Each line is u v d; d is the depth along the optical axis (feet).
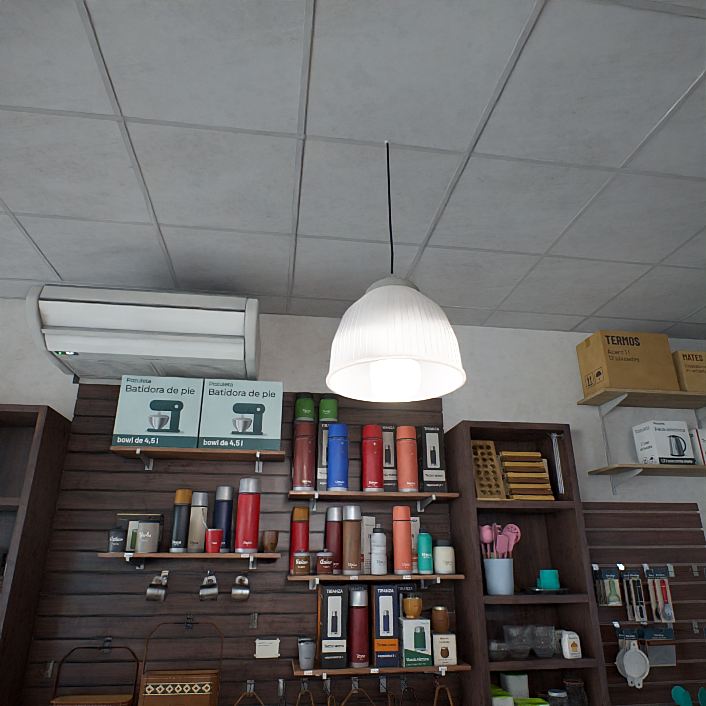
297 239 7.875
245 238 7.845
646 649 8.611
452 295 9.552
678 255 8.273
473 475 8.548
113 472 8.796
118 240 7.884
